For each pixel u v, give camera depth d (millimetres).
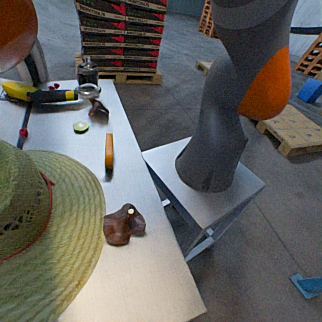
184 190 679
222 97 520
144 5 2077
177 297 310
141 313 282
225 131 586
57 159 449
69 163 451
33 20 167
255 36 335
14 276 265
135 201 430
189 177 688
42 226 300
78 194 388
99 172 468
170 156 793
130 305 288
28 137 504
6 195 230
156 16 2193
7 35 158
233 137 593
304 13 7509
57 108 622
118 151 532
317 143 2291
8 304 256
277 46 359
